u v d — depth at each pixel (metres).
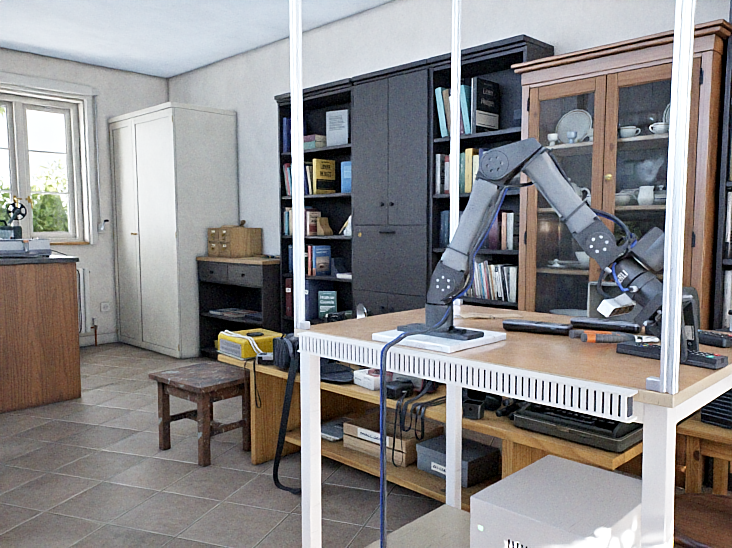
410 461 2.609
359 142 4.023
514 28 3.551
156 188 5.376
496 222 3.412
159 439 3.154
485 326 1.543
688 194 2.591
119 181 5.873
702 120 2.540
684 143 0.895
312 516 1.546
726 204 2.613
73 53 5.450
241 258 4.962
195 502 2.550
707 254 2.607
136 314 5.775
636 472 2.818
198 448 2.931
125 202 5.813
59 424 3.571
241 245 5.163
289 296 4.688
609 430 1.769
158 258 5.429
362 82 3.984
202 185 5.318
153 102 6.241
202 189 5.320
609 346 1.287
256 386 2.858
